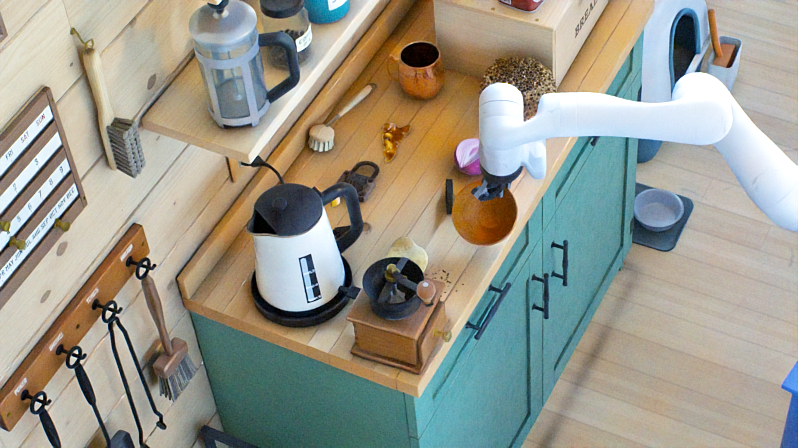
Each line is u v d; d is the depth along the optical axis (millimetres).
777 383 3651
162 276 2716
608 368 3720
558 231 3218
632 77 3344
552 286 3281
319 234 2626
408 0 3255
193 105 2490
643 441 3573
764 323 3773
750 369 3685
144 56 2438
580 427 3613
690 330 3777
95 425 2661
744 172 2470
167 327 2792
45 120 2219
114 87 2388
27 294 2346
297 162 3001
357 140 3029
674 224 4005
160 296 2732
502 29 2994
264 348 2806
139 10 2383
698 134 2390
